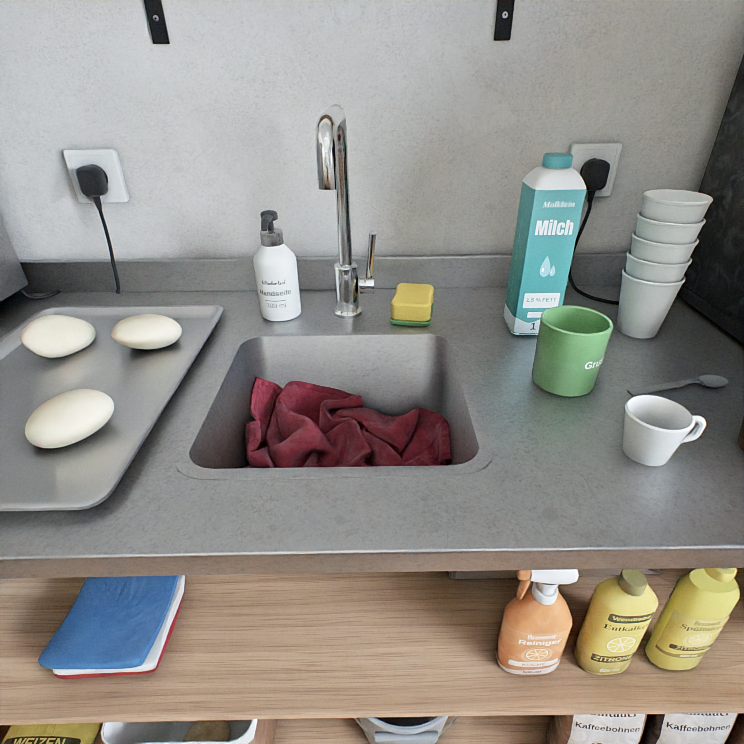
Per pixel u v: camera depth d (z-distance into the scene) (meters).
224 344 0.728
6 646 0.762
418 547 0.415
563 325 0.631
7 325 0.790
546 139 0.791
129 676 0.722
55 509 0.438
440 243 0.880
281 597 0.826
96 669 0.701
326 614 0.799
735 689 0.700
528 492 0.468
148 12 0.696
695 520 0.438
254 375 0.766
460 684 0.707
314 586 0.843
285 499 0.463
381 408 0.813
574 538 0.422
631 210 0.852
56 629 0.784
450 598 0.821
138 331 0.672
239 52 0.725
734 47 0.729
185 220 0.854
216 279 0.895
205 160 0.803
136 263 0.878
